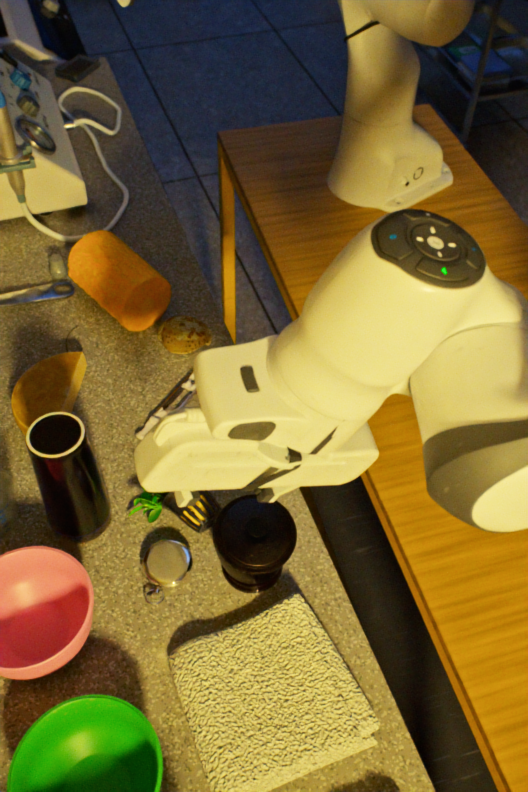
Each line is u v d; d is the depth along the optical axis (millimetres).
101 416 930
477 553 882
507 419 449
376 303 448
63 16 1752
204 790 668
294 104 3097
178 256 1125
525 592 852
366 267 448
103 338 1014
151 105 3061
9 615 758
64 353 959
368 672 739
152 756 659
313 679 711
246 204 1325
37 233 1150
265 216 1275
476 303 471
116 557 810
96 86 1431
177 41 3415
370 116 1191
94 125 1298
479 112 3097
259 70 3267
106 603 776
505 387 464
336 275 469
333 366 486
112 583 791
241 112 3047
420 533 897
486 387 468
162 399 950
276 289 2385
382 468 954
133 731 675
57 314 1041
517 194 2743
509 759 739
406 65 1148
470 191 1336
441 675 1371
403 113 1195
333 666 725
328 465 641
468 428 458
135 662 739
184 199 2669
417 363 486
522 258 1223
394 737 701
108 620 765
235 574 752
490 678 789
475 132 3000
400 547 893
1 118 984
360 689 711
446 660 824
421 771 683
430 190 1320
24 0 1683
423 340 463
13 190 1072
